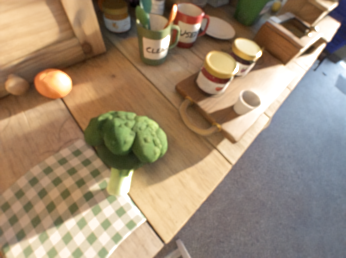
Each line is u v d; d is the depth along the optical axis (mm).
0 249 162
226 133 281
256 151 1027
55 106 270
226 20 554
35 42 236
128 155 173
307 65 516
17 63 233
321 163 1085
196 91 314
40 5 203
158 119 297
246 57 305
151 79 342
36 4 198
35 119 252
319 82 1618
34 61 252
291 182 965
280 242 781
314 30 414
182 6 362
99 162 239
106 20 366
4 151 218
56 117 261
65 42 269
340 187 1017
